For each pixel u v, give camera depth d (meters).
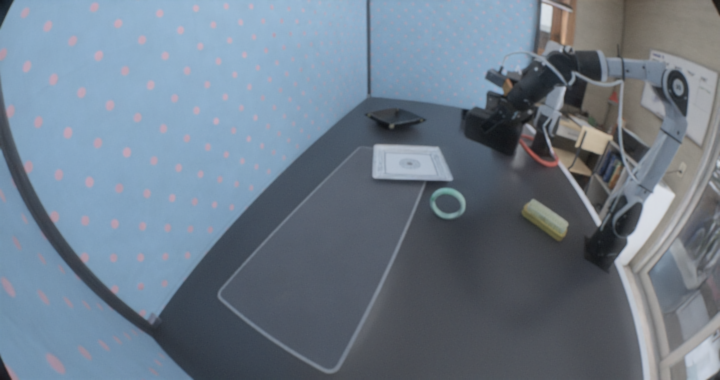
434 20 0.895
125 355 0.090
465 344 0.248
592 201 1.466
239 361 0.225
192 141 0.313
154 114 0.228
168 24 0.191
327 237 0.416
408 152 0.656
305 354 0.245
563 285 0.289
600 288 0.257
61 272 0.069
